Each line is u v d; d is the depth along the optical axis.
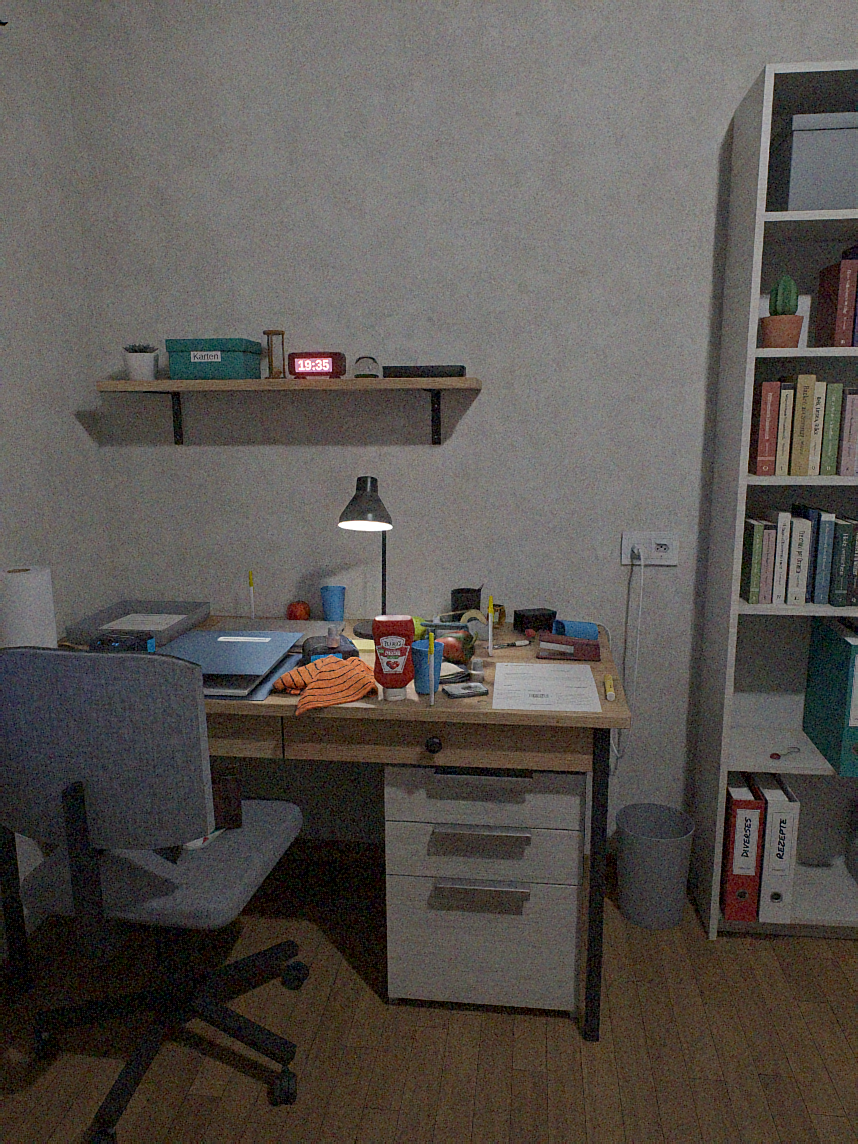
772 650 2.183
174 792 1.346
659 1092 1.617
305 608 2.239
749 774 2.129
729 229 1.991
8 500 1.911
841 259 1.914
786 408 1.864
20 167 1.934
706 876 2.122
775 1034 1.765
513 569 2.239
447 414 2.179
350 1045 1.741
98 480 2.304
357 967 1.985
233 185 2.129
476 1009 1.844
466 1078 1.654
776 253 1.998
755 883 2.005
